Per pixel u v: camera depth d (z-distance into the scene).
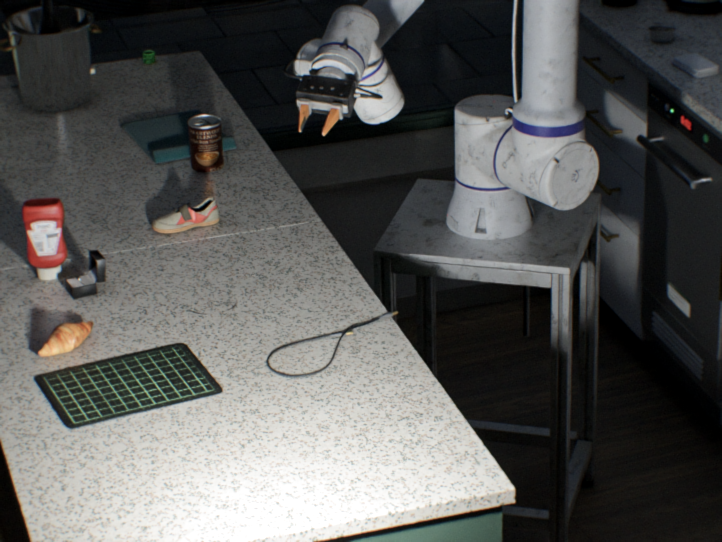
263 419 3.716
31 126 5.027
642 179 5.494
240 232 4.440
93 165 4.796
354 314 4.077
